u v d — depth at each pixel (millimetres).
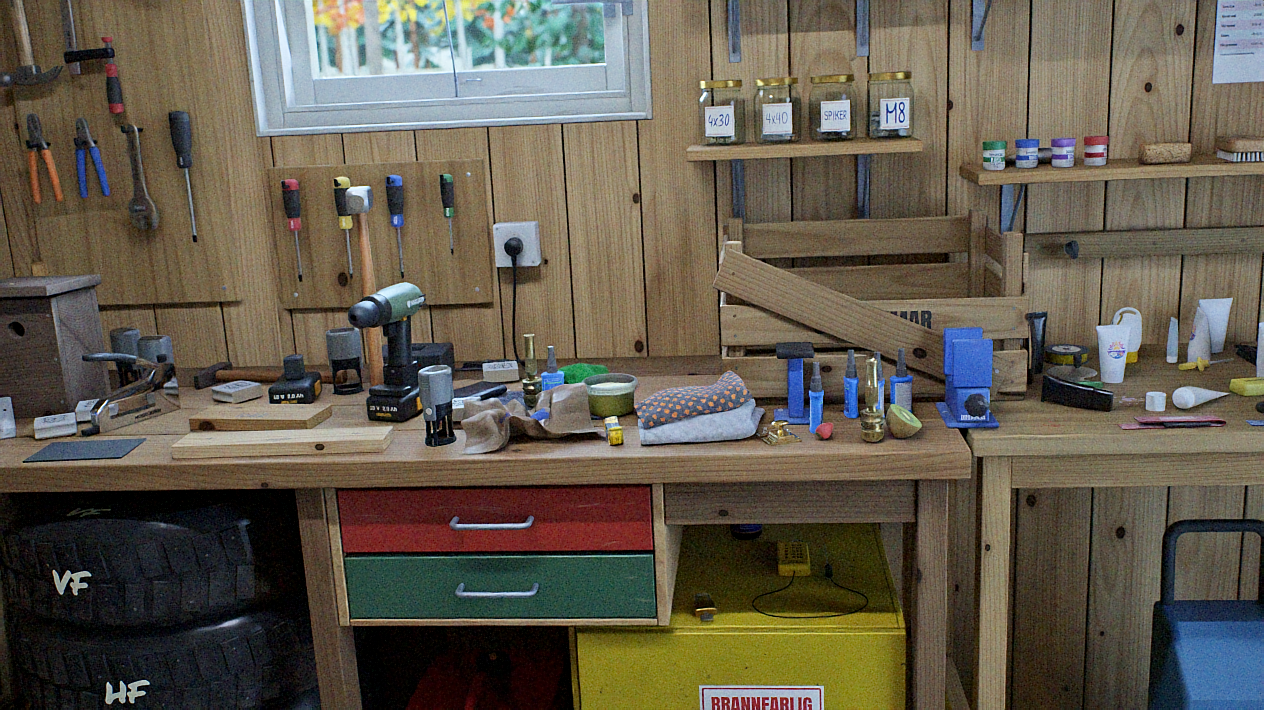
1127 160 2196
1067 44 2213
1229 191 2248
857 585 2054
